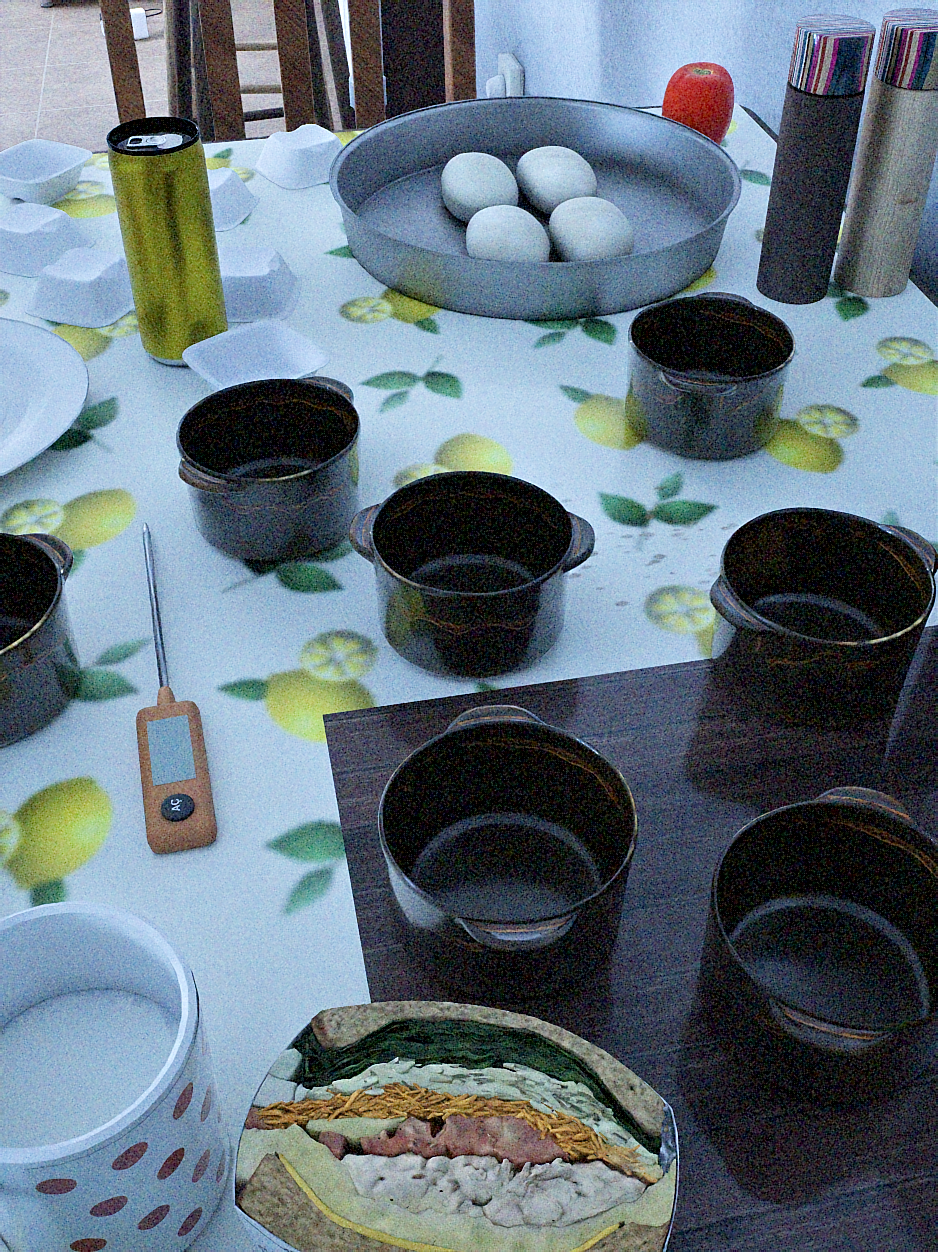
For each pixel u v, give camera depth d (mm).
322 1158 340
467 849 495
